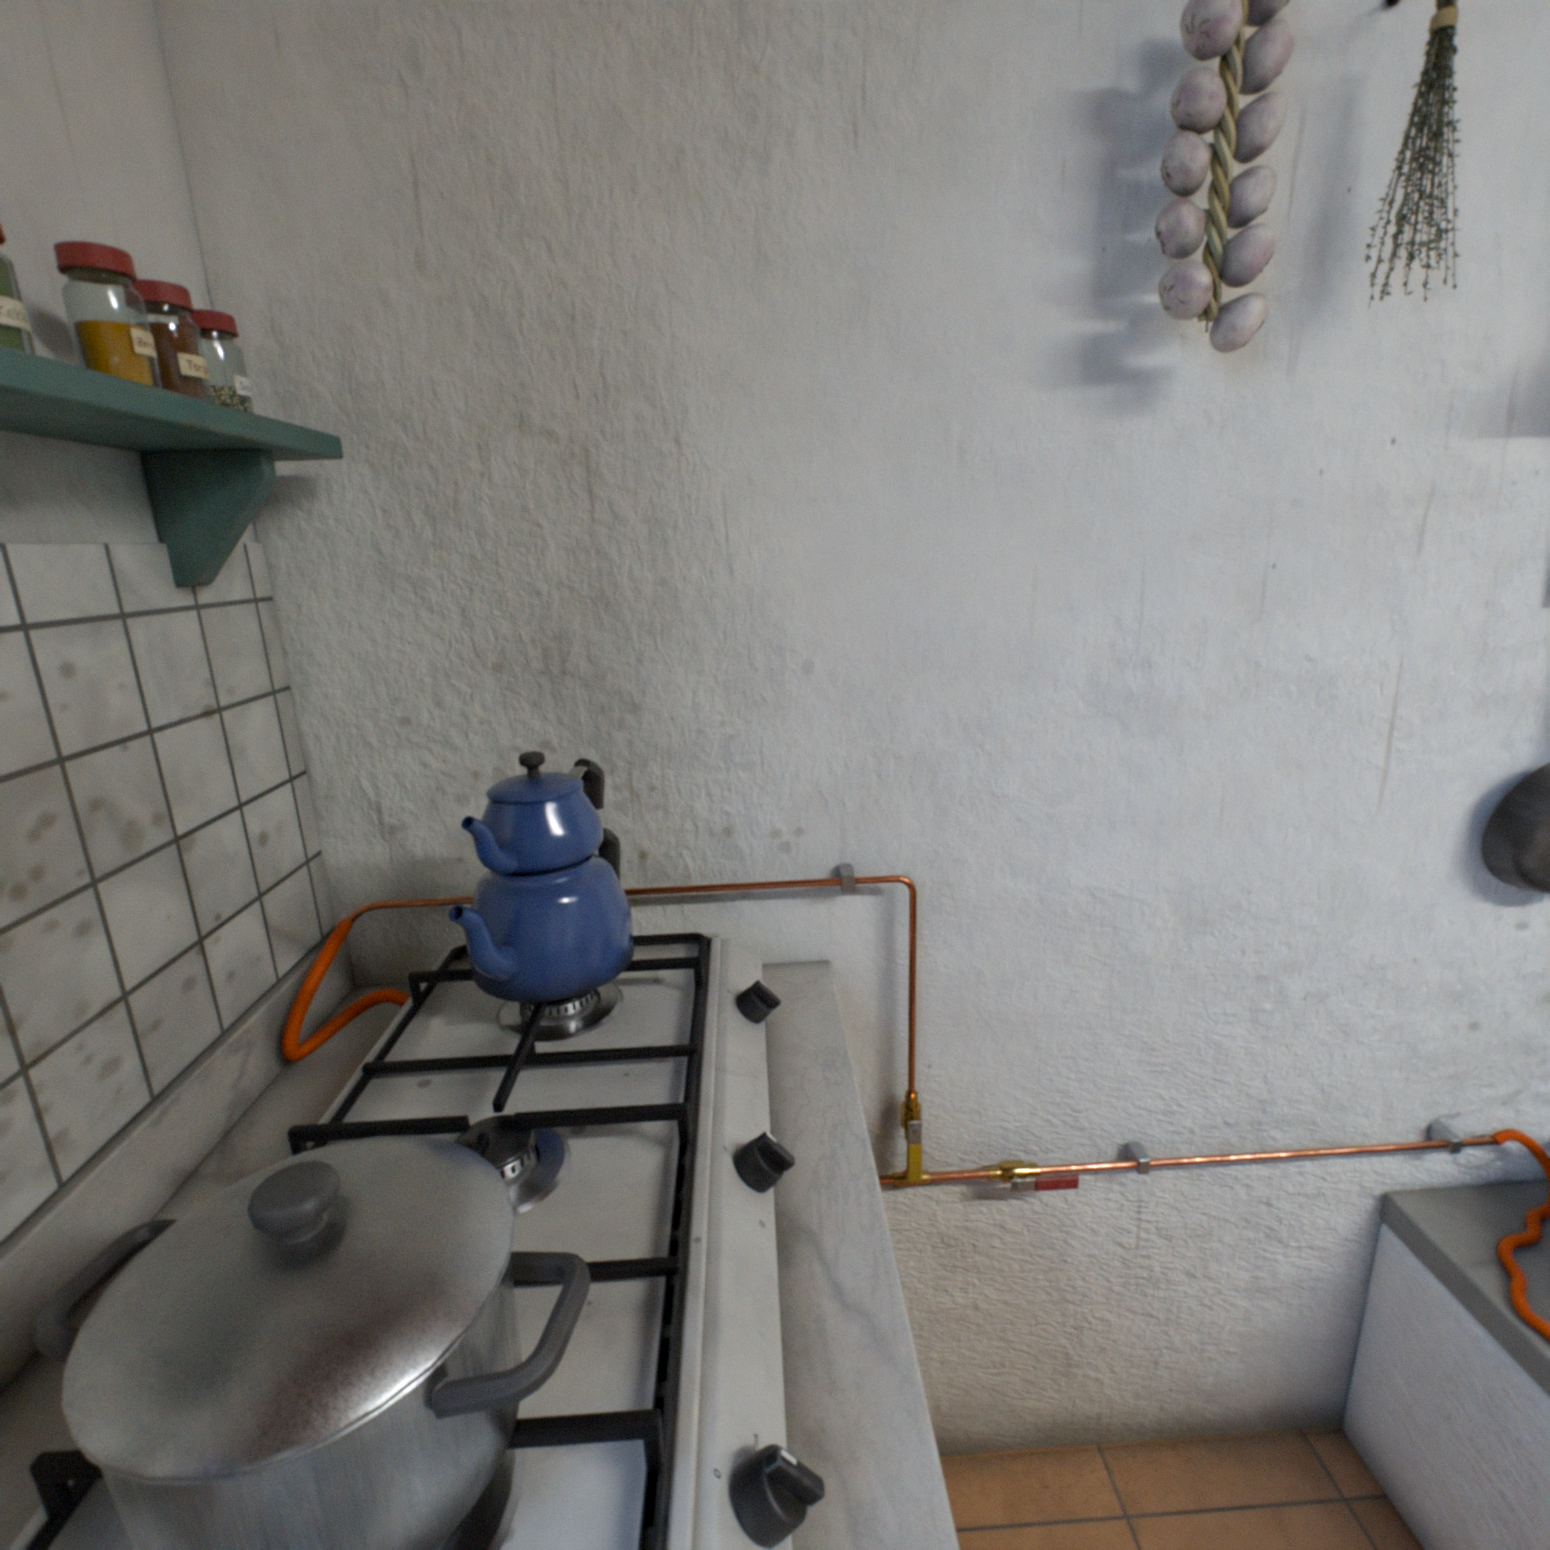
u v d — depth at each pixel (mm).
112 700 685
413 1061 714
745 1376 467
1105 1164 1140
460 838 1013
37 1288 576
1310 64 841
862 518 937
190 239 822
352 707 966
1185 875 1070
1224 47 746
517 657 959
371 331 864
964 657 983
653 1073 720
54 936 618
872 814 1029
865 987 1091
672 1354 455
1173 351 906
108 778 677
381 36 798
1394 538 969
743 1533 392
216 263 841
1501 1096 1182
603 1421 389
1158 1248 1226
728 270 865
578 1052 718
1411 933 1107
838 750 1006
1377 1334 1237
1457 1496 1103
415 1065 711
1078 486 938
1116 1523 1217
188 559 762
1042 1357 1272
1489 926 1109
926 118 837
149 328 663
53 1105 610
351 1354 309
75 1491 395
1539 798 1001
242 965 841
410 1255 346
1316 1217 1225
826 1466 486
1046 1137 1166
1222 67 766
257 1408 292
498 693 969
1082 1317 1255
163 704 745
